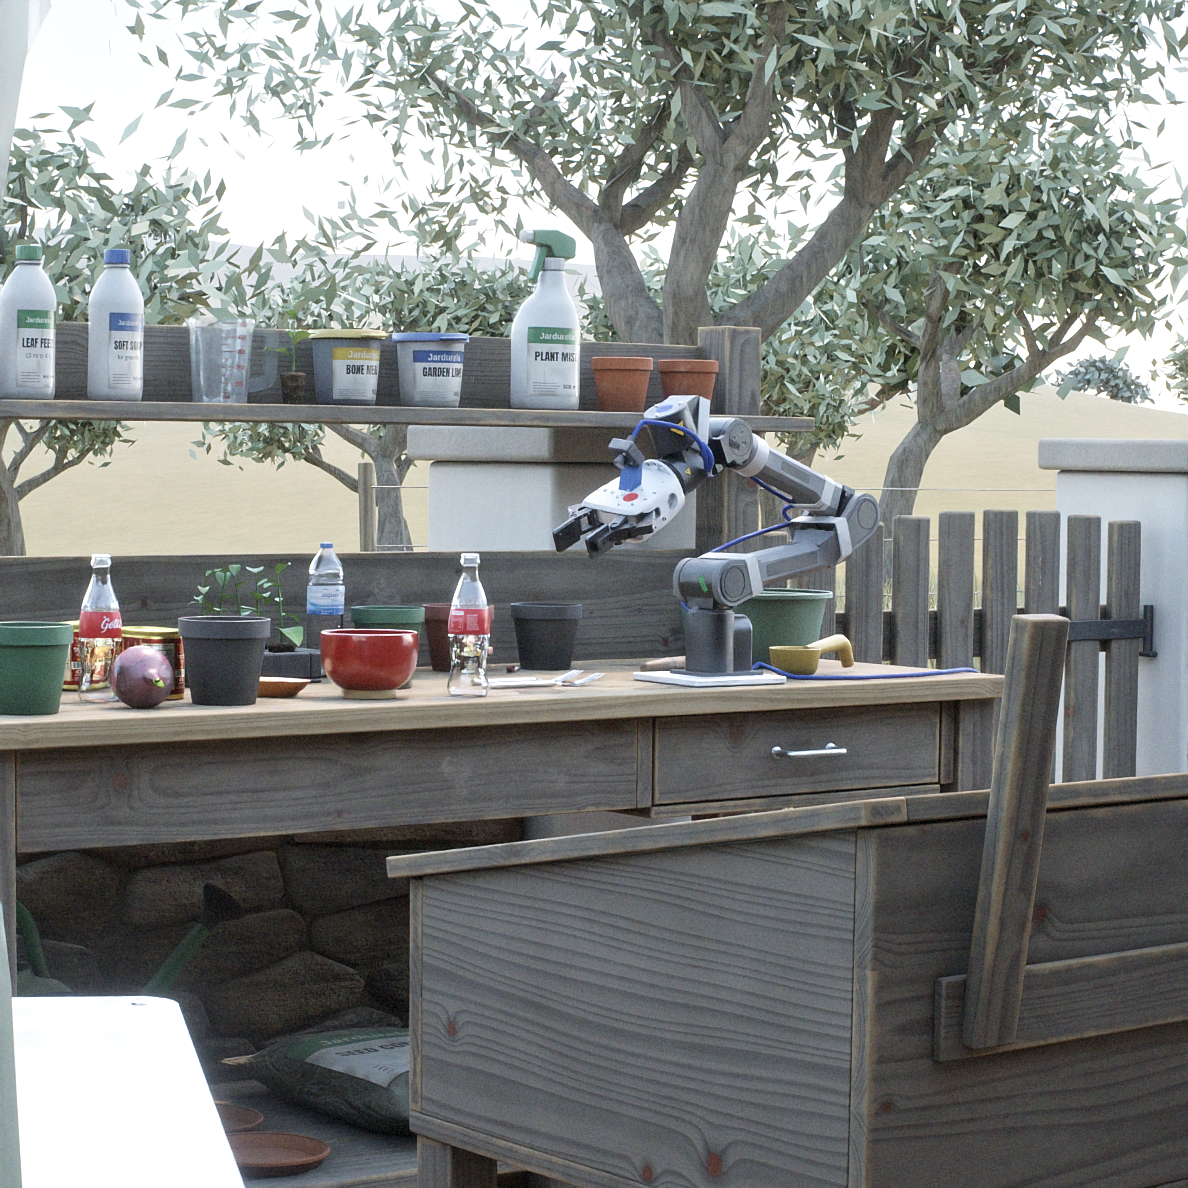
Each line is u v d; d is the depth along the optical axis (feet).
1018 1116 7.060
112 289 12.502
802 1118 6.935
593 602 14.596
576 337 14.013
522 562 14.321
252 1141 12.101
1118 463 17.915
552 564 14.432
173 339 13.087
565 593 14.488
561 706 12.074
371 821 11.674
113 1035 4.605
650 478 12.638
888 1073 6.785
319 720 11.368
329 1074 12.577
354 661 11.737
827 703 12.961
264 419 12.751
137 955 13.622
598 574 14.607
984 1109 6.986
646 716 12.350
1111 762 17.684
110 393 12.510
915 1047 6.834
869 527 13.527
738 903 7.104
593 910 7.555
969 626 16.889
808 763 13.065
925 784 13.556
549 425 13.687
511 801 12.086
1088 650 17.508
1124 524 17.652
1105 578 18.134
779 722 12.949
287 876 14.104
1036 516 17.183
